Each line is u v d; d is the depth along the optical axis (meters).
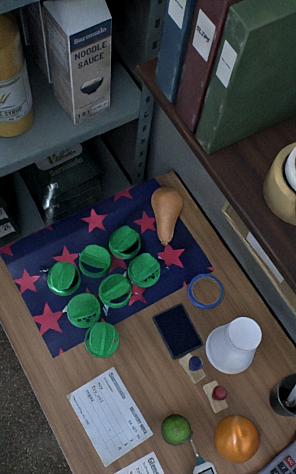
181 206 1.134
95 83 1.024
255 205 0.677
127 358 1.031
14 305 1.060
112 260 1.114
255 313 1.087
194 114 0.688
